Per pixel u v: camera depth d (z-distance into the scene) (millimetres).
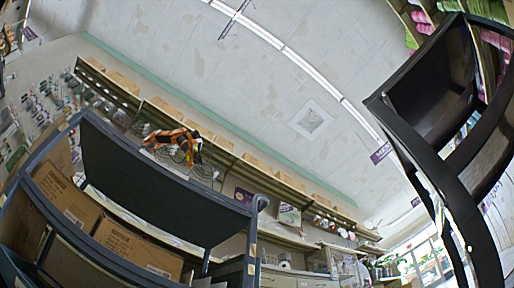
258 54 2440
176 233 786
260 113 2975
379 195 4120
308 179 3438
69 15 1588
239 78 2656
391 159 3418
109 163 535
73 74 1131
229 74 2623
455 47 301
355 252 2111
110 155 510
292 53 2323
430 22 850
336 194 3784
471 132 193
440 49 326
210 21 2163
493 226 631
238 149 2712
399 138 374
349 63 2412
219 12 2089
